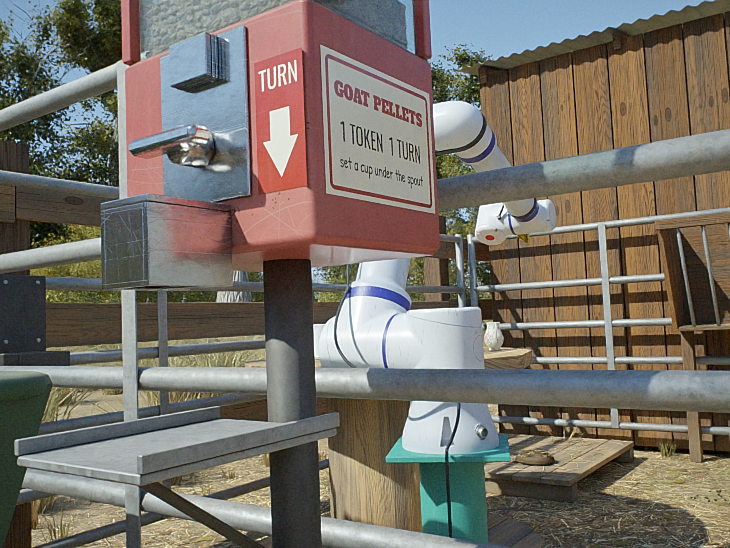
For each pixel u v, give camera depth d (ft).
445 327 4.625
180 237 1.794
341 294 76.645
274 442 1.808
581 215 12.557
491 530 7.473
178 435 1.974
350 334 5.006
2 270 4.523
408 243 2.127
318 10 1.851
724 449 11.103
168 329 8.149
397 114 2.128
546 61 13.033
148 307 7.951
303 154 1.798
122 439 1.946
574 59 12.728
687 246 11.102
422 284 72.153
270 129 1.869
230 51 1.952
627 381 2.218
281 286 2.178
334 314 10.678
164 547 7.804
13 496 2.660
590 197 12.475
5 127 4.614
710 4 11.432
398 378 2.717
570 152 12.710
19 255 4.373
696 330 10.541
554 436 12.713
